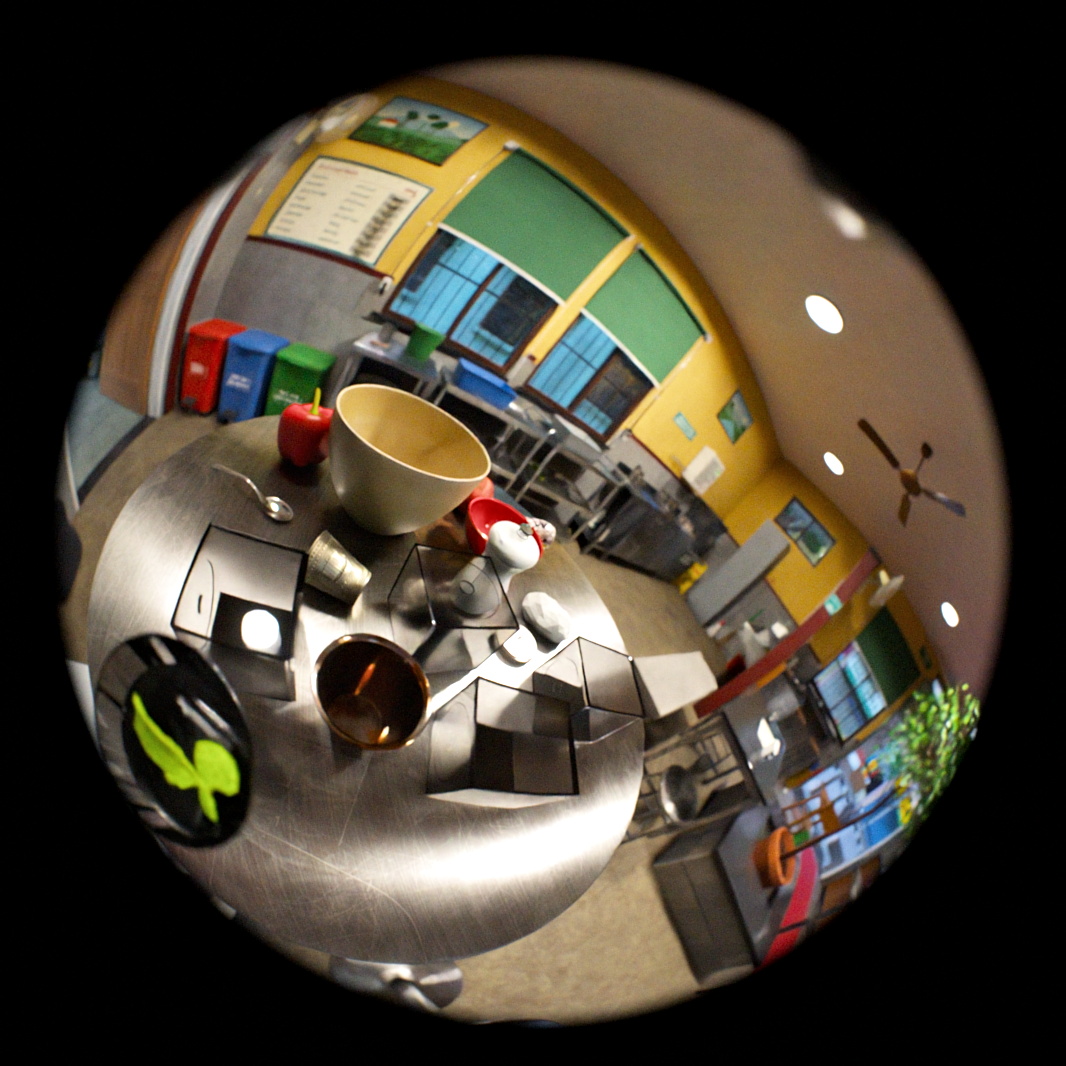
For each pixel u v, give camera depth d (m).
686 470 3.431
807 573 3.319
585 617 0.463
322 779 0.122
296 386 1.310
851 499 2.428
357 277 1.250
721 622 4.062
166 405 0.752
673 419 2.887
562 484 2.794
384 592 0.272
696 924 0.461
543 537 0.498
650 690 1.402
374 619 0.245
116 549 0.065
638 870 0.873
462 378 1.642
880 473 1.477
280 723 0.129
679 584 4.742
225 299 0.806
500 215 1.205
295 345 1.266
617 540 3.314
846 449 1.899
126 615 0.061
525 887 0.126
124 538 0.076
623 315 1.970
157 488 0.124
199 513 0.161
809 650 2.982
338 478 0.240
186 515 0.148
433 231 1.193
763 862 0.661
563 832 0.184
